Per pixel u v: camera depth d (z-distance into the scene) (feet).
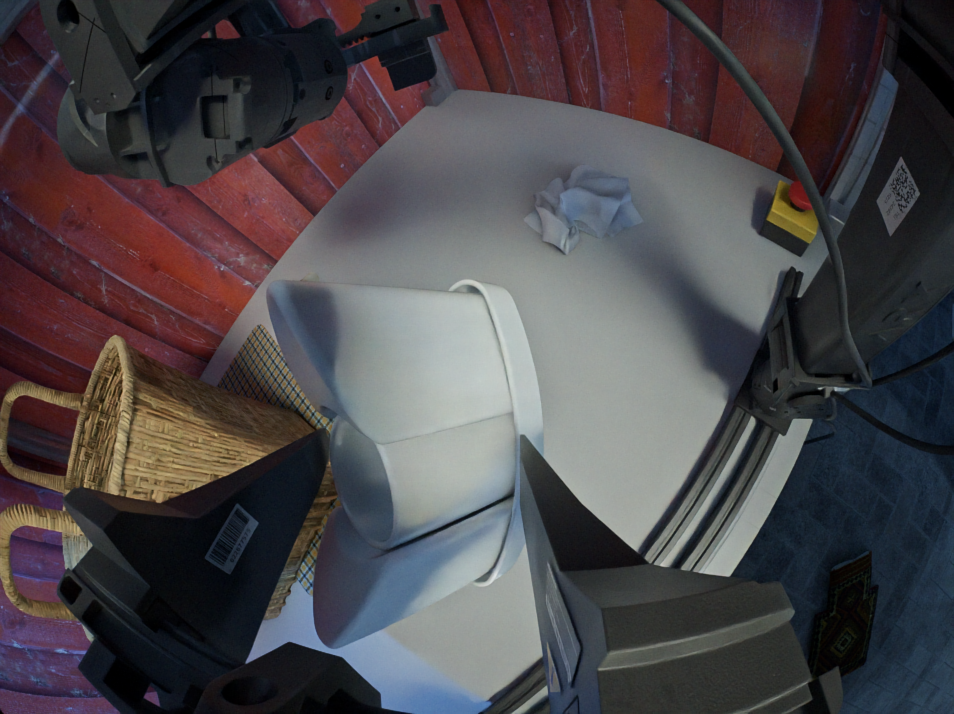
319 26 0.443
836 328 0.420
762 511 0.897
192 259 1.697
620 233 1.453
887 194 0.228
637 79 1.435
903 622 1.211
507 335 0.388
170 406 0.739
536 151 1.804
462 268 1.643
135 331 1.553
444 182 1.927
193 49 0.222
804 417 0.709
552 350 1.359
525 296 1.484
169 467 0.683
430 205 1.885
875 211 0.266
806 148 1.050
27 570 0.468
